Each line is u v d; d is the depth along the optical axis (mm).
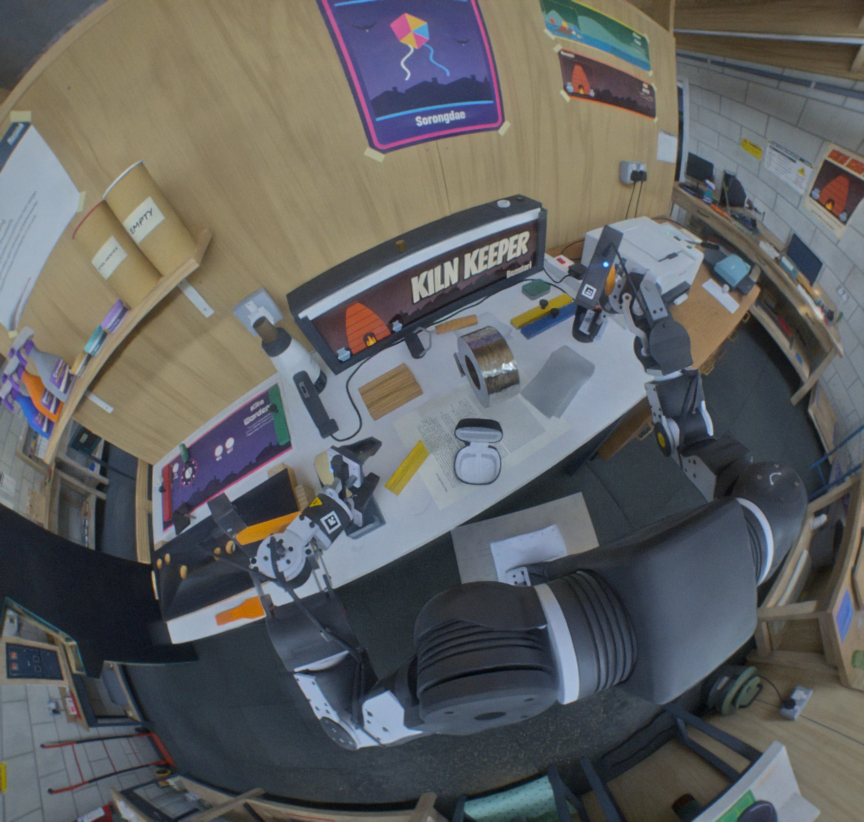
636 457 1254
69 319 287
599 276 314
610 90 332
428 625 175
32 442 1148
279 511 506
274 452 633
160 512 638
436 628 171
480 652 139
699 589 100
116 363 455
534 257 685
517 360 604
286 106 277
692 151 951
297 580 279
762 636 396
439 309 697
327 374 708
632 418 853
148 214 217
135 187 169
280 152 355
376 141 414
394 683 186
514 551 796
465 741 809
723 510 115
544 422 526
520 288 708
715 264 648
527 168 576
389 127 396
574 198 705
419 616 193
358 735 191
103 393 472
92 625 539
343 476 330
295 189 432
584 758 570
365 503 434
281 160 369
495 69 304
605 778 423
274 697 1027
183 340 541
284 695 1032
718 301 608
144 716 768
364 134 393
